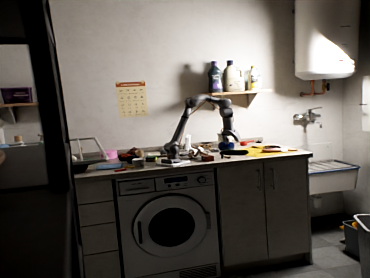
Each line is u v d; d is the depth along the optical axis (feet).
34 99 8.984
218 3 9.787
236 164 8.040
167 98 9.794
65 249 1.277
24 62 8.822
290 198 8.601
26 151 3.574
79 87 9.200
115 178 7.410
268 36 10.267
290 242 8.763
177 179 7.891
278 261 9.014
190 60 9.808
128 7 9.234
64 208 1.729
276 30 10.301
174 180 7.877
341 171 10.118
